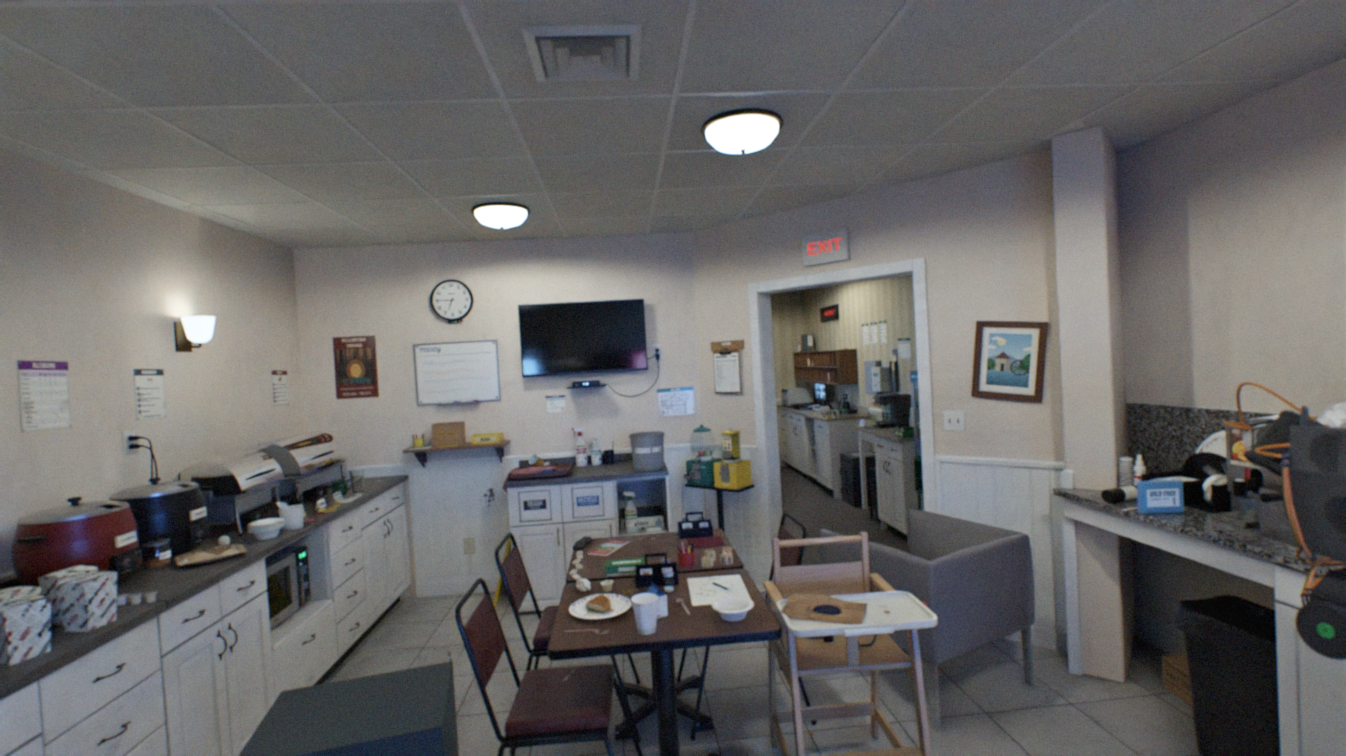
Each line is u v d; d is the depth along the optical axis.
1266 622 2.316
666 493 4.210
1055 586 3.233
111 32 1.648
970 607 2.679
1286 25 1.987
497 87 2.093
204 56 1.795
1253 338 2.634
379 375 4.510
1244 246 2.649
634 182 3.299
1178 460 3.007
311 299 4.463
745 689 3.036
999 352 3.334
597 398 4.636
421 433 4.542
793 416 8.189
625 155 2.862
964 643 2.664
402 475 4.520
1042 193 3.175
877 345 6.504
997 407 3.368
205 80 1.936
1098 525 2.757
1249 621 2.371
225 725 2.434
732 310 4.462
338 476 4.248
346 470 4.381
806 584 2.481
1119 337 3.148
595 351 4.541
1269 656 2.075
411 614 4.237
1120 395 3.103
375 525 3.971
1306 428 1.377
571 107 2.297
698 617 2.130
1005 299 3.313
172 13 1.581
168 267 3.200
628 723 2.483
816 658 2.212
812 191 3.695
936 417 3.579
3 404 2.308
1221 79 2.387
